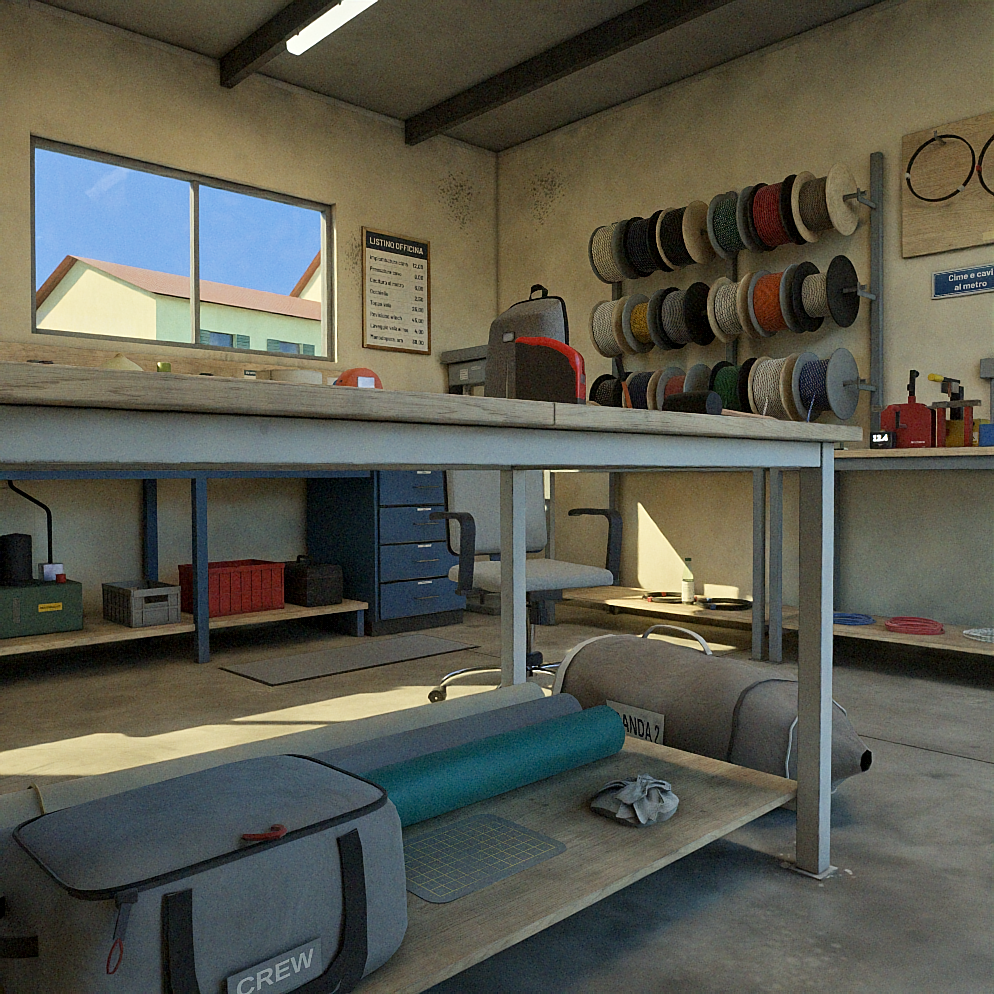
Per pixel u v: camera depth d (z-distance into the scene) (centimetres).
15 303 377.3
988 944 145.2
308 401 86.2
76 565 396.9
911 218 376.9
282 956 97.5
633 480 495.5
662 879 171.3
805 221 387.1
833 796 214.6
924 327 376.4
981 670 349.6
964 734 264.0
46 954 86.1
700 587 464.2
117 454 77.9
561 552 537.6
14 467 150.3
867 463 336.3
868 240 393.4
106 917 85.3
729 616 388.3
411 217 524.9
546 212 540.1
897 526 387.1
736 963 141.1
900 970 138.2
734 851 183.8
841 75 400.2
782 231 394.2
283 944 98.3
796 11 396.0
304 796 108.1
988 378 357.0
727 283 426.8
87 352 396.4
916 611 381.7
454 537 311.1
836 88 402.2
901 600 386.5
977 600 363.1
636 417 122.1
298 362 474.1
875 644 395.4
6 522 376.5
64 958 84.5
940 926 151.5
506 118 518.1
